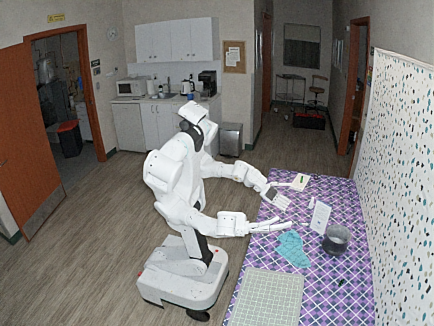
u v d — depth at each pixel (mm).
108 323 1624
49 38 4100
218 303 1845
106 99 3685
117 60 3713
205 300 1520
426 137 728
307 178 1868
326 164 3636
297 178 1874
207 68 3599
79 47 2936
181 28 3094
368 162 1528
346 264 1169
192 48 3207
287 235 1388
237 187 3217
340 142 3774
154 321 1687
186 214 1144
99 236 2486
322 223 1351
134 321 1671
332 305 970
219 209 2865
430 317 437
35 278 1891
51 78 4285
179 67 3716
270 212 1581
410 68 839
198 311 1586
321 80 5552
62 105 4895
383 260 986
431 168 676
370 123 1534
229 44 3309
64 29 2470
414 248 709
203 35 3068
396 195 993
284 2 4845
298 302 1013
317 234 1386
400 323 609
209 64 3558
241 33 3186
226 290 1954
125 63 3931
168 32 3172
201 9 3148
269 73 5217
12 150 2052
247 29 3131
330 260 1209
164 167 1003
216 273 1851
